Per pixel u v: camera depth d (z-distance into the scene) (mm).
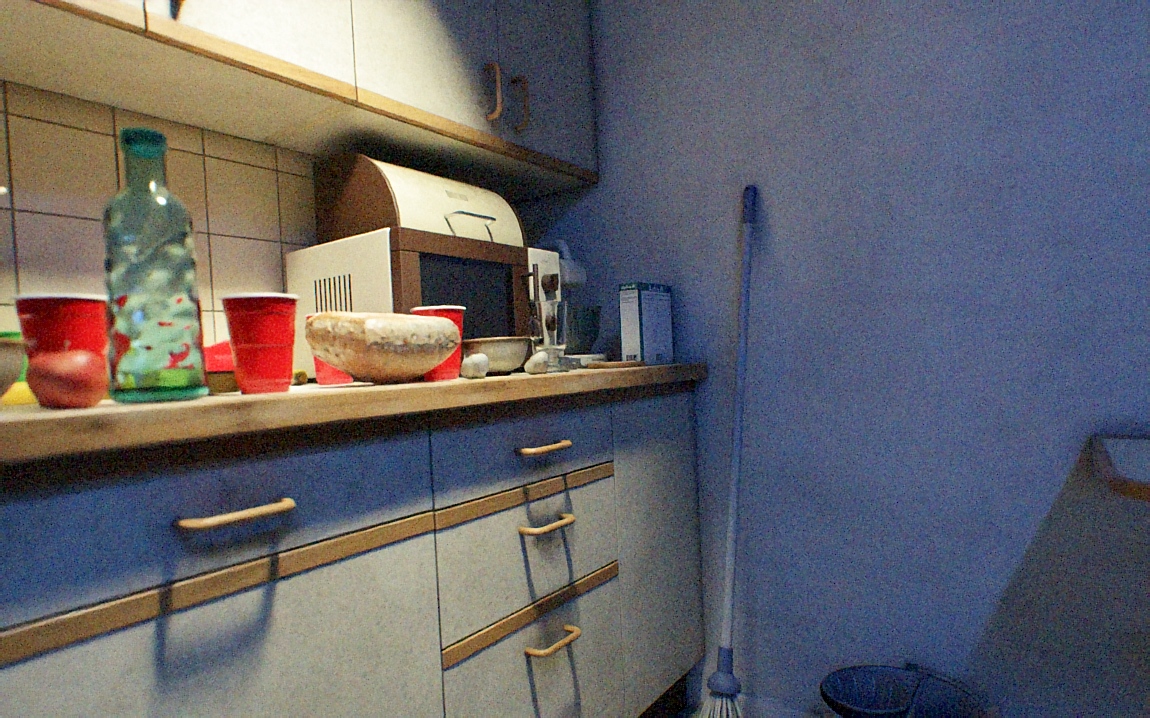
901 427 1402
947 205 1331
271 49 1063
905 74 1365
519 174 1702
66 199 1098
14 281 1041
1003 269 1280
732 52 1584
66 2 840
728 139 1601
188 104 1166
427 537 961
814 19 1468
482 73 1460
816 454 1511
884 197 1400
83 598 621
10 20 870
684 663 1605
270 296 800
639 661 1434
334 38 1158
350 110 1228
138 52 972
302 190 1447
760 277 1570
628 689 1395
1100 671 1221
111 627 637
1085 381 1213
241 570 739
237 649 735
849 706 1240
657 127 1714
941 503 1364
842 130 1444
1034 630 1278
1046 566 1262
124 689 646
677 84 1674
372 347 890
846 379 1464
